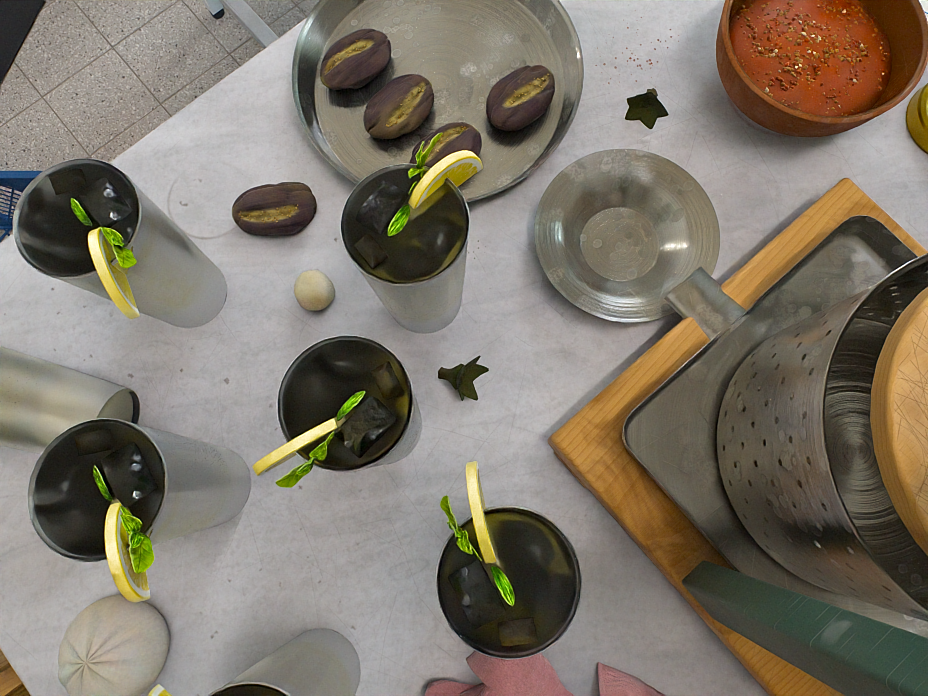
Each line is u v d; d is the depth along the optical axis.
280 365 0.526
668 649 0.477
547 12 0.570
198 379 0.524
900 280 0.382
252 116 0.572
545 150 0.553
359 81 0.555
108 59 1.565
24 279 0.544
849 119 0.479
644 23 0.585
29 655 0.484
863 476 0.453
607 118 0.566
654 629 0.480
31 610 0.490
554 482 0.503
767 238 0.541
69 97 1.545
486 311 0.532
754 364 0.437
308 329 0.532
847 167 0.553
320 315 0.534
